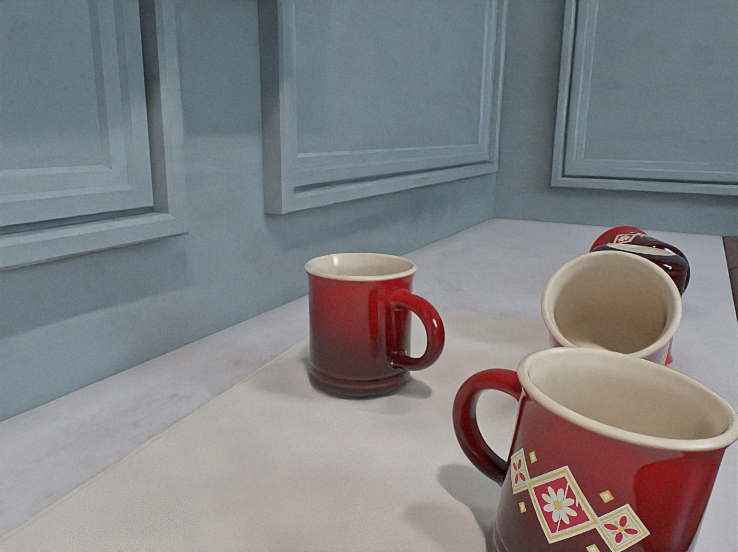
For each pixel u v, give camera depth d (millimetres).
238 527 309
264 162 649
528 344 576
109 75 464
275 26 608
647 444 212
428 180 986
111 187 474
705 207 1219
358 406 444
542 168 1356
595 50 1256
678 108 1206
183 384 491
